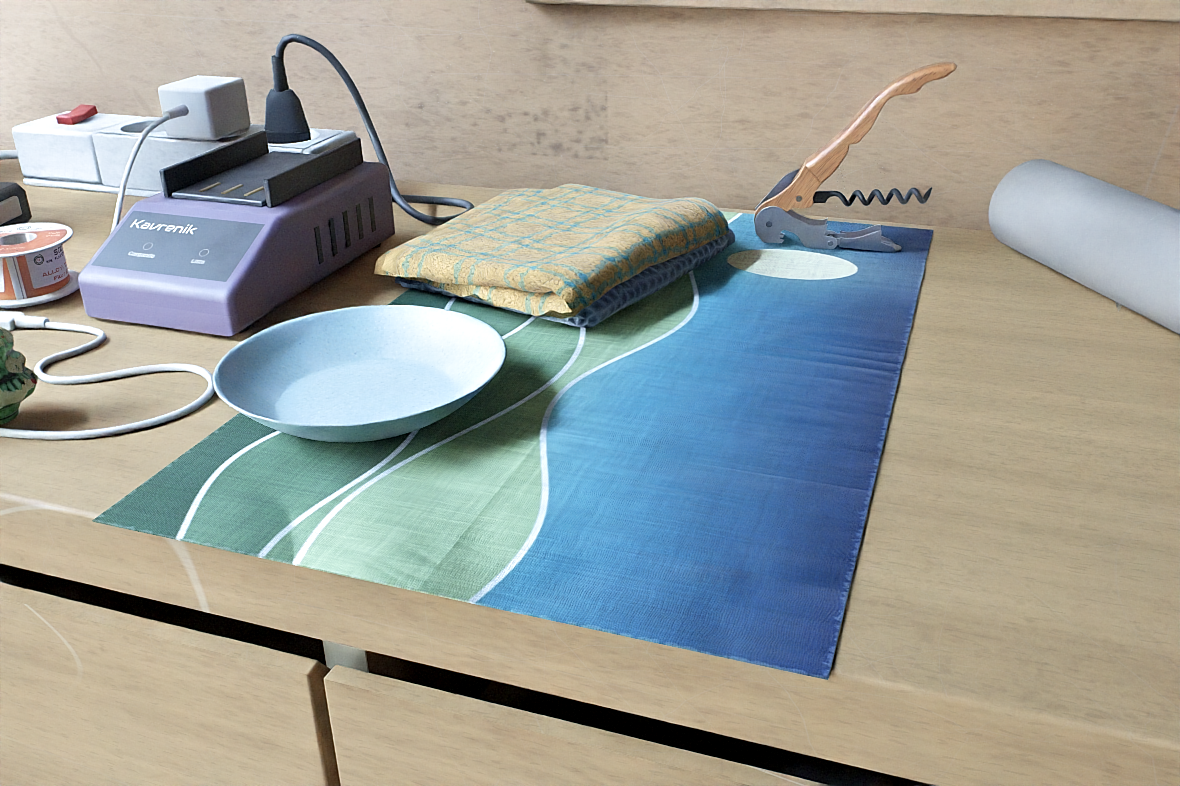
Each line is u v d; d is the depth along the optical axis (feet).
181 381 1.593
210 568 1.244
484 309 1.814
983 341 1.671
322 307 1.842
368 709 1.271
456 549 1.194
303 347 1.592
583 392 1.532
